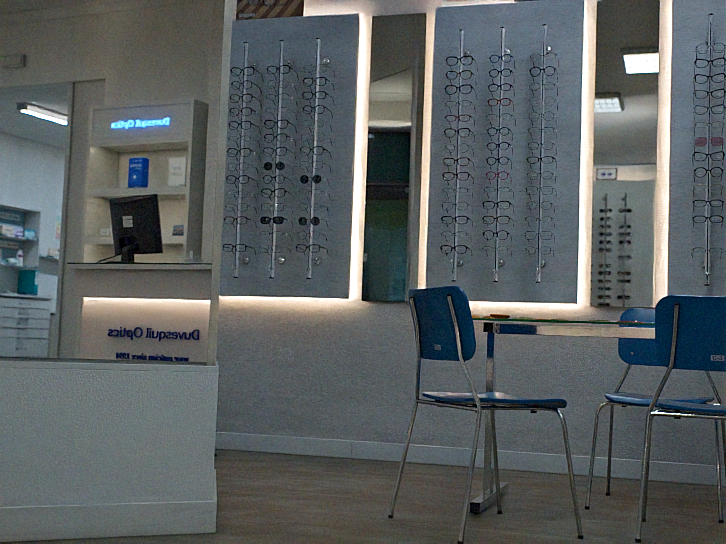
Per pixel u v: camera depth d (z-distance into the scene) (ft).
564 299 17.135
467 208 17.760
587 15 17.721
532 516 12.599
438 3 18.544
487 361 13.473
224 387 19.159
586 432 17.135
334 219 18.475
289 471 16.094
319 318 18.714
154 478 10.601
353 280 18.581
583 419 17.167
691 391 16.699
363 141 18.749
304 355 18.740
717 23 16.783
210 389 10.879
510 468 17.409
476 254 17.644
